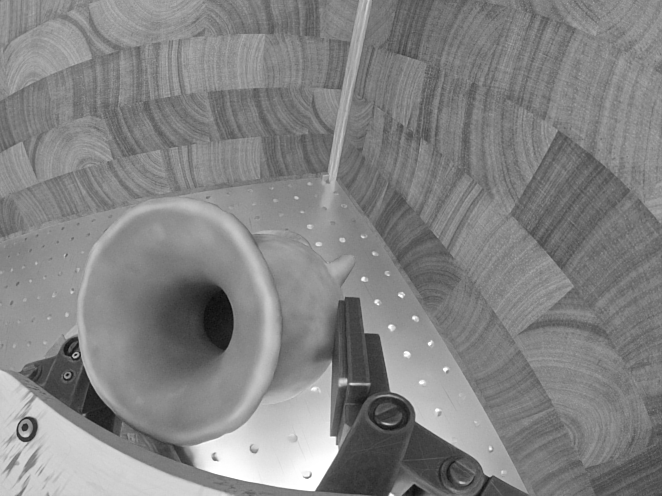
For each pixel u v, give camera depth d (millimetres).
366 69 451
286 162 611
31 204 344
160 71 344
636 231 122
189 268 51
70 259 369
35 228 383
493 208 279
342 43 438
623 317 137
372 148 499
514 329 269
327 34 414
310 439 274
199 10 293
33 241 365
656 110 75
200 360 52
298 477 236
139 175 468
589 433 149
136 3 226
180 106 412
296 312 81
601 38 94
